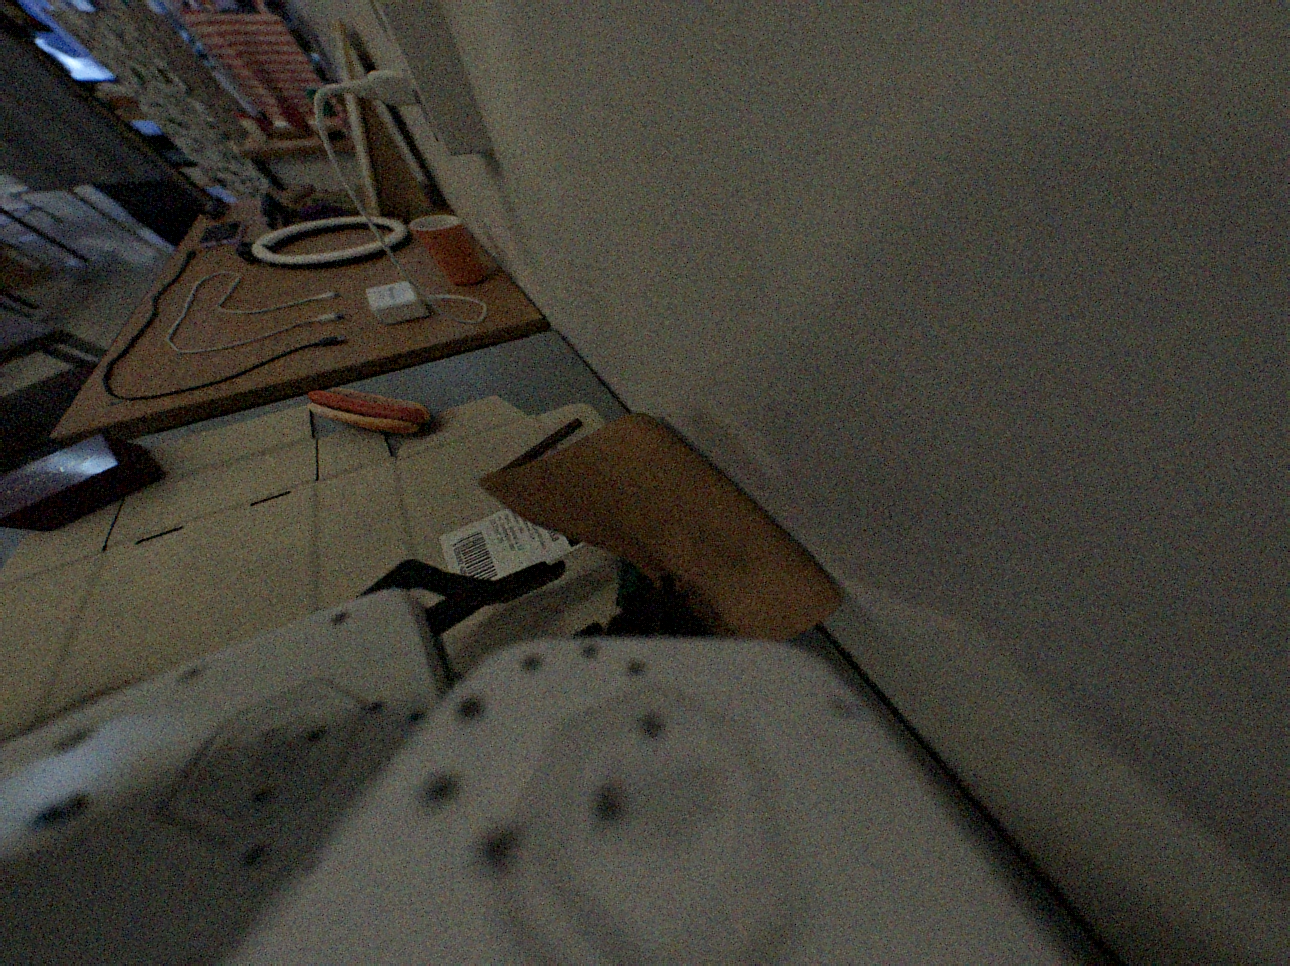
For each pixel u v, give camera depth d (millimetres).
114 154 1456
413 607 126
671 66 88
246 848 77
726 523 183
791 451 137
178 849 73
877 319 78
